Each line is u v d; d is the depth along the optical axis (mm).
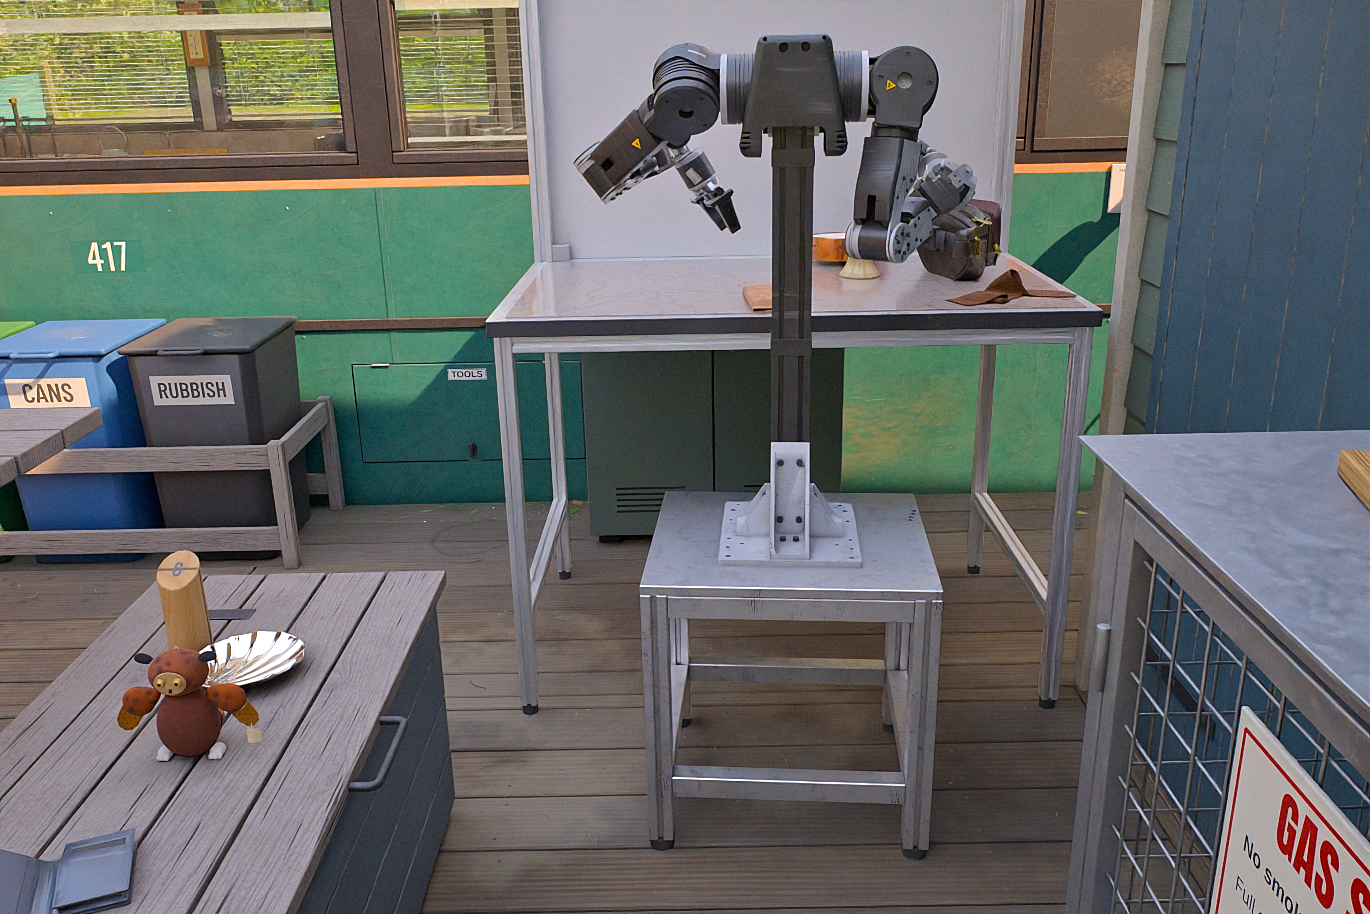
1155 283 1951
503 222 3143
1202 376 1780
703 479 2975
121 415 2902
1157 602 1969
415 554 3026
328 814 1232
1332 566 702
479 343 3253
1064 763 2065
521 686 2239
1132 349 2070
